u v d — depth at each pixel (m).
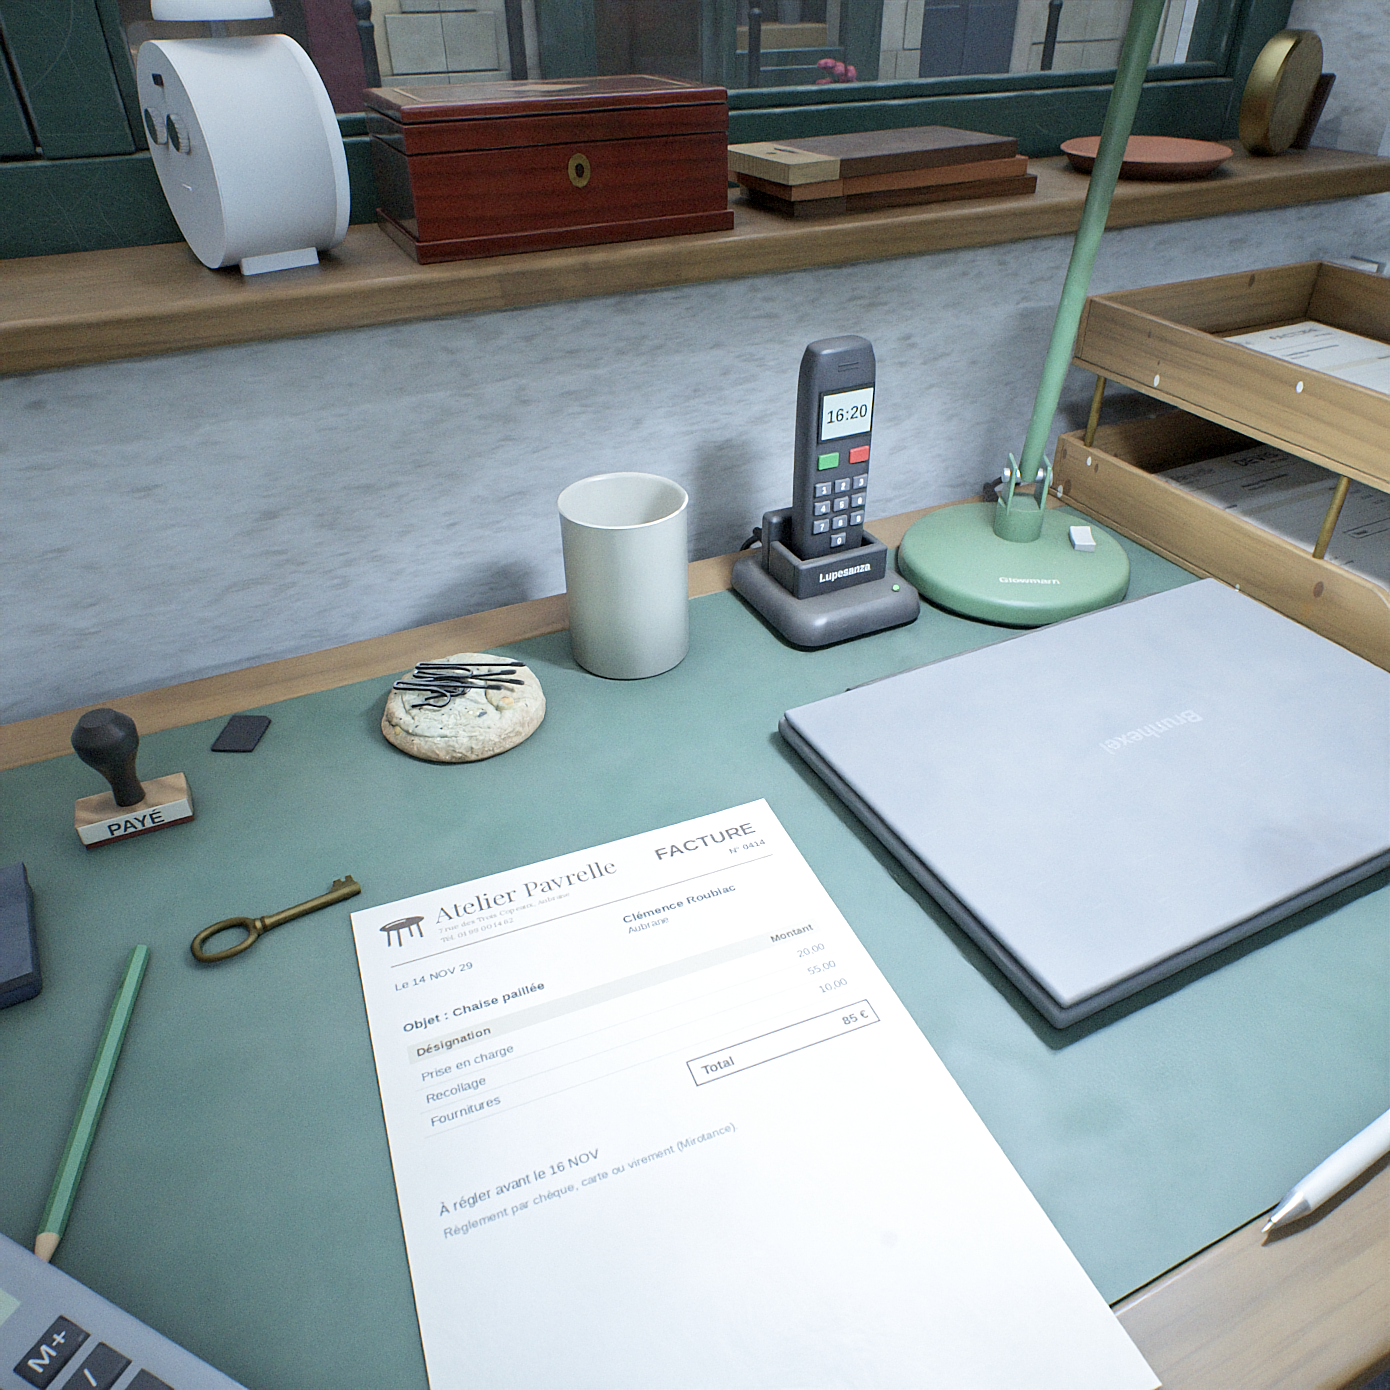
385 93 0.624
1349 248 0.965
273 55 0.556
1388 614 0.626
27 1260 0.337
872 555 0.686
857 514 0.675
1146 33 0.499
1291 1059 0.422
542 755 0.585
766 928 0.479
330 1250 0.362
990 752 0.549
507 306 0.624
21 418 0.573
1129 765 0.539
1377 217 0.961
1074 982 0.426
